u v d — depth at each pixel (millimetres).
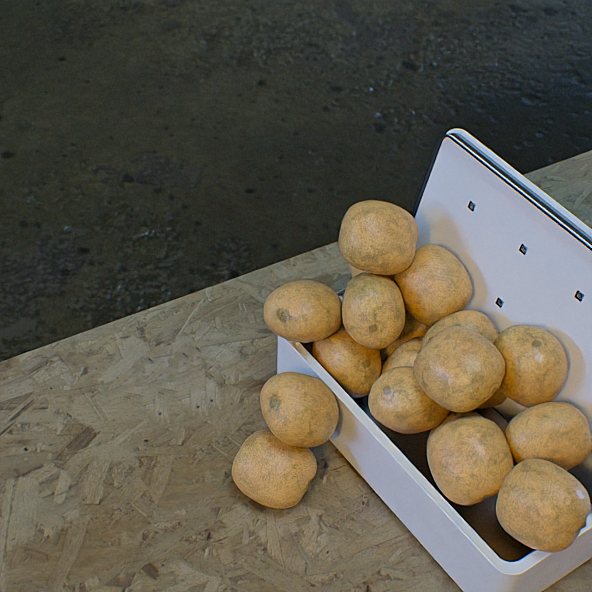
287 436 656
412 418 659
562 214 646
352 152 2316
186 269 2046
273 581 655
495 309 698
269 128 2362
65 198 2172
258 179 2240
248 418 740
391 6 2733
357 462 700
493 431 633
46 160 2252
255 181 2235
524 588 624
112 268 2040
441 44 2621
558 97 2490
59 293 1988
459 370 624
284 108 2413
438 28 2671
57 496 690
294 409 652
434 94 2479
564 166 947
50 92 2417
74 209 2150
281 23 2655
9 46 2535
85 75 2468
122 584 649
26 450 713
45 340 1909
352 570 662
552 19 2724
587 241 628
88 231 2108
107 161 2259
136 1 2696
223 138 2331
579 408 661
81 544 667
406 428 668
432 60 2573
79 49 2539
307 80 2493
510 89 2505
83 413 737
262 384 761
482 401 632
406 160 2305
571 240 638
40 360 767
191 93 2437
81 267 2038
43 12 2642
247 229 2131
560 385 645
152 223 2130
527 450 631
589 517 632
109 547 666
